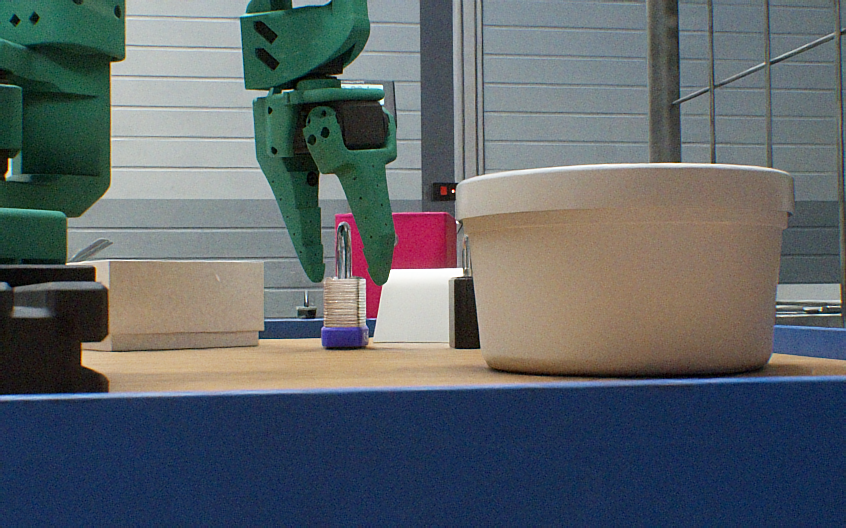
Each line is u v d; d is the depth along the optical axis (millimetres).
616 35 4124
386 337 662
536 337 384
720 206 367
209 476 186
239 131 3899
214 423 186
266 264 3896
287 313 3901
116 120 3835
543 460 195
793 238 4202
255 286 638
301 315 3006
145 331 599
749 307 382
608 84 4112
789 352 499
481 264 407
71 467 183
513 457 194
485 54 4046
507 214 387
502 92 4049
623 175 365
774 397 202
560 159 4074
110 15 403
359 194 582
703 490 199
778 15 4226
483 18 4049
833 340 463
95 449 183
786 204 389
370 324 750
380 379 377
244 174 3896
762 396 201
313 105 587
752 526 200
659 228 368
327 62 591
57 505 182
